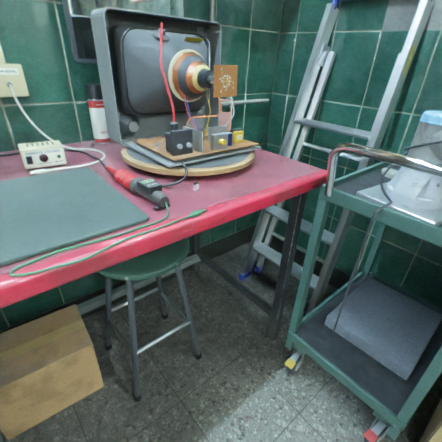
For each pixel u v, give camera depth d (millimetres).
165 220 576
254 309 1448
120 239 510
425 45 1012
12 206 577
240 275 1618
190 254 1650
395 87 1011
